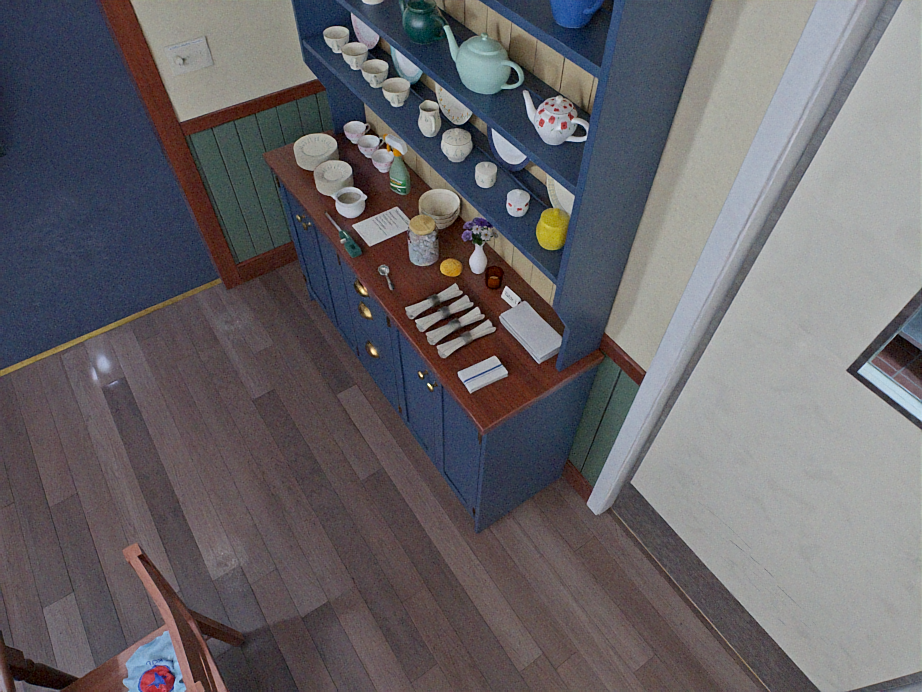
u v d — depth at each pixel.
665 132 1.265
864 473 1.345
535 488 2.480
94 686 1.692
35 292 3.171
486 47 1.401
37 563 2.334
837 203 1.119
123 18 2.114
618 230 1.436
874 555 1.429
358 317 2.449
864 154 1.041
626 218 1.419
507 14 1.193
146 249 3.377
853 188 1.082
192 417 2.735
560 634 2.213
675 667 2.154
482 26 1.619
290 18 2.459
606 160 1.208
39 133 4.017
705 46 1.138
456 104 1.852
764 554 1.779
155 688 1.664
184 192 2.688
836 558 1.538
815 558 1.603
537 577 2.335
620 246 1.499
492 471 2.022
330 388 2.841
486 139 1.832
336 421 2.735
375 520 2.460
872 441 1.290
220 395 2.809
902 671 1.524
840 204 1.115
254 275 3.243
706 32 1.123
